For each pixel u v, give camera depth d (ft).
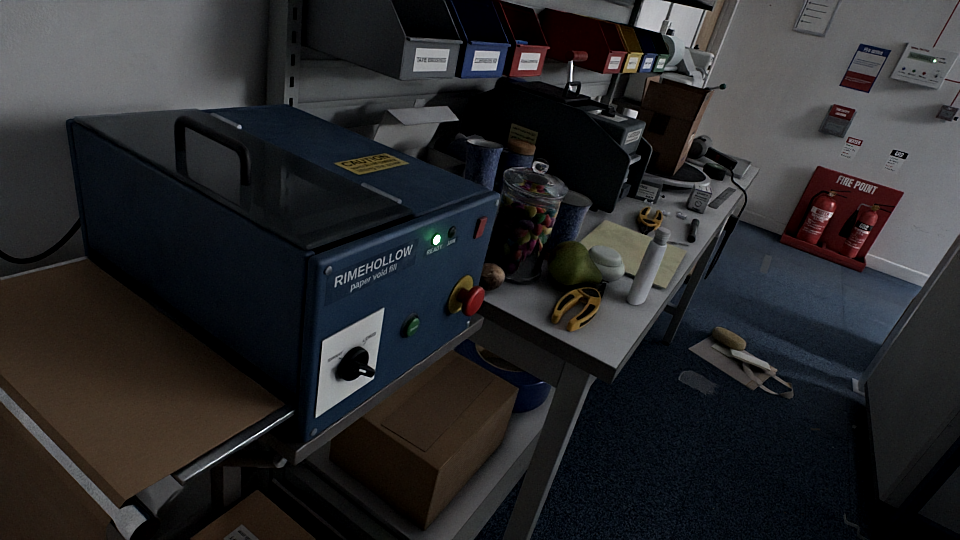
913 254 13.459
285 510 3.814
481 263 2.249
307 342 1.503
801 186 14.290
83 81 2.357
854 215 13.452
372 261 1.570
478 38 3.546
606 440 6.288
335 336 1.563
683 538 5.305
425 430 3.967
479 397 4.416
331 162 2.031
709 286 10.779
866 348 9.825
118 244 1.926
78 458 1.329
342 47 2.840
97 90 2.417
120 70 2.462
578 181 4.186
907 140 12.860
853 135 13.378
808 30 13.211
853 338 10.077
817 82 13.441
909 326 7.483
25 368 1.531
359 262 1.521
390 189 1.918
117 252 1.949
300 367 1.574
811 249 13.881
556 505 5.331
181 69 2.691
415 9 3.093
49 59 2.223
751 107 14.351
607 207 4.126
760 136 14.442
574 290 2.878
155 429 1.448
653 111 5.111
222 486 3.381
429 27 3.080
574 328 2.607
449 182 2.112
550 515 5.213
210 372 1.676
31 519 1.602
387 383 1.977
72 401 1.468
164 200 1.674
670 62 8.078
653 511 5.520
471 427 4.101
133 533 1.220
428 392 4.329
